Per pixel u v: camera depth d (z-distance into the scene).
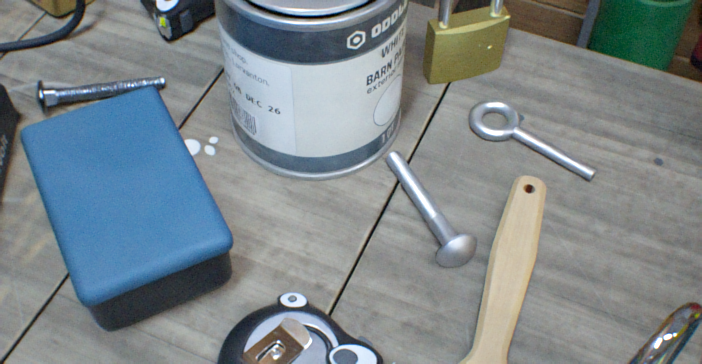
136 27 0.582
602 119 0.532
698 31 1.523
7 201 0.491
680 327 0.292
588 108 0.537
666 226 0.482
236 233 0.478
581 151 0.515
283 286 0.457
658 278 0.461
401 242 0.474
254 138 0.491
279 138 0.477
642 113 0.535
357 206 0.490
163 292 0.420
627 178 0.503
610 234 0.478
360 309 0.448
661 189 0.498
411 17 0.590
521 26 1.769
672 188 0.498
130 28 0.581
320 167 0.492
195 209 0.420
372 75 0.448
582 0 1.660
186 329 0.441
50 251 0.470
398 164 0.496
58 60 0.562
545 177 0.503
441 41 0.520
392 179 0.502
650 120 0.531
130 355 0.432
